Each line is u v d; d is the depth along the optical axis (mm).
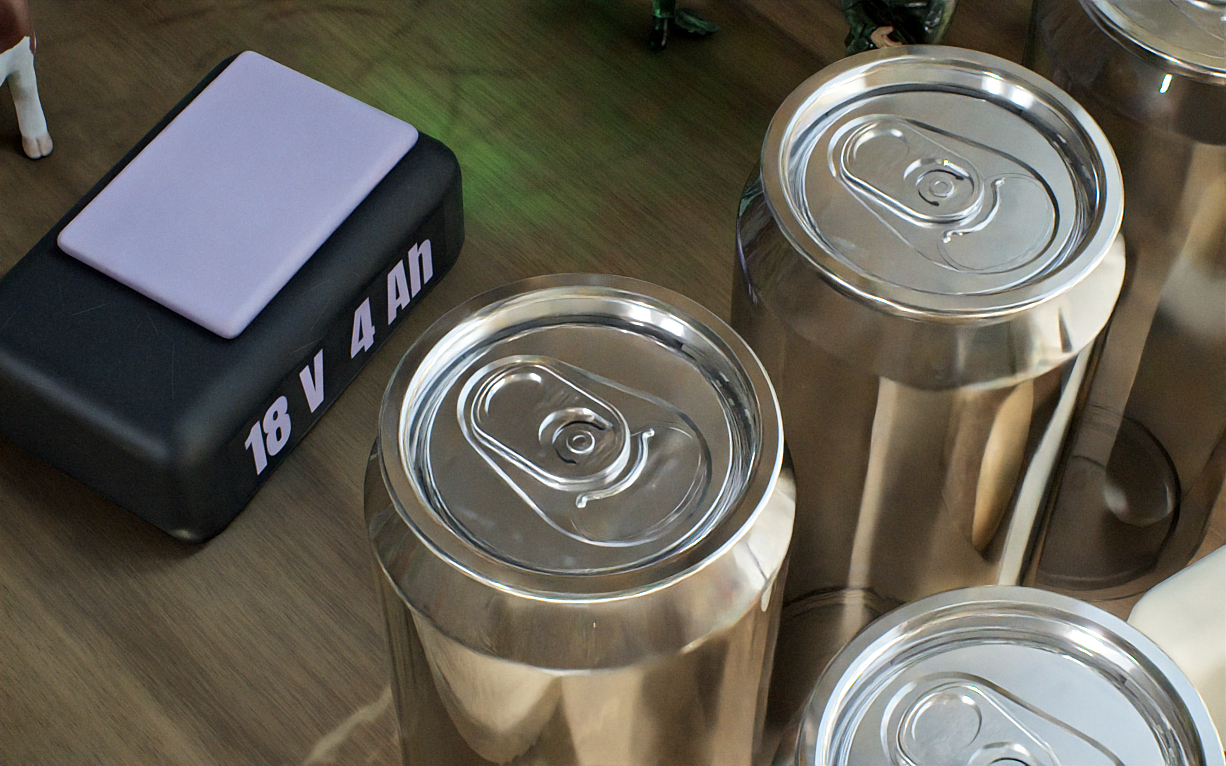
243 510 537
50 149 606
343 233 534
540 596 321
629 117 616
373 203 540
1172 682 312
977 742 310
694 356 353
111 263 521
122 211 530
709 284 581
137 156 542
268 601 522
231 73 558
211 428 504
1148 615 440
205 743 499
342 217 533
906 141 380
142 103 619
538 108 618
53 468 544
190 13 640
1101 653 319
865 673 315
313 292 525
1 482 541
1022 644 323
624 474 339
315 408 540
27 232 590
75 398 507
